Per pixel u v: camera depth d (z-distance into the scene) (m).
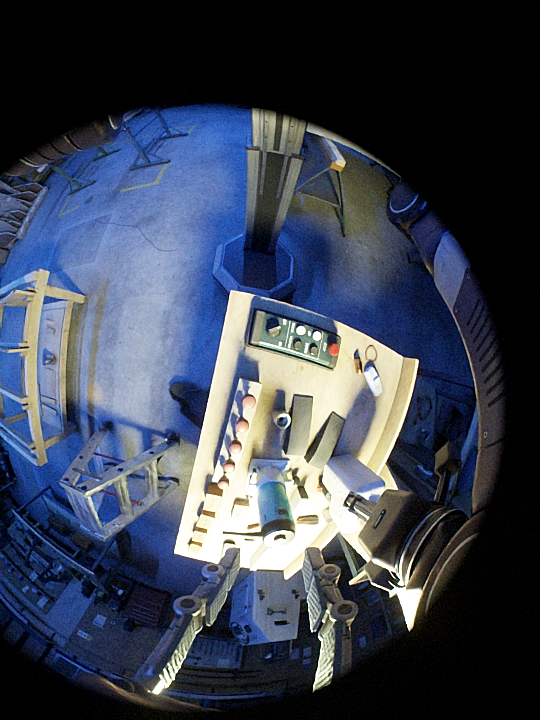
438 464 0.058
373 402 0.320
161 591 2.564
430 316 0.615
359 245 0.680
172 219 0.919
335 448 0.370
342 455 0.356
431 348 0.705
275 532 0.234
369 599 1.072
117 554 1.873
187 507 0.497
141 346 1.249
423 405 0.713
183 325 1.158
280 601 1.080
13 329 1.480
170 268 1.055
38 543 1.217
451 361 0.608
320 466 0.357
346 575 1.640
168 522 1.701
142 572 2.332
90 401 1.465
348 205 0.530
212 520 0.449
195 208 0.861
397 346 0.844
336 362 0.292
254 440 0.403
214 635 1.499
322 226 0.718
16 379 1.665
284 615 0.897
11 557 1.779
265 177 0.222
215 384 0.386
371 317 0.856
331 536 0.388
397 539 0.052
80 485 0.746
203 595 0.071
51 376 1.267
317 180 0.403
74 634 0.966
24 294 0.637
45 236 1.058
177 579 2.178
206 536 0.524
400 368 0.277
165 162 0.645
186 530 0.531
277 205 0.345
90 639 1.018
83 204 0.897
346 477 0.273
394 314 0.778
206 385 1.242
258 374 0.364
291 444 0.357
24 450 1.081
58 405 1.341
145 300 1.150
